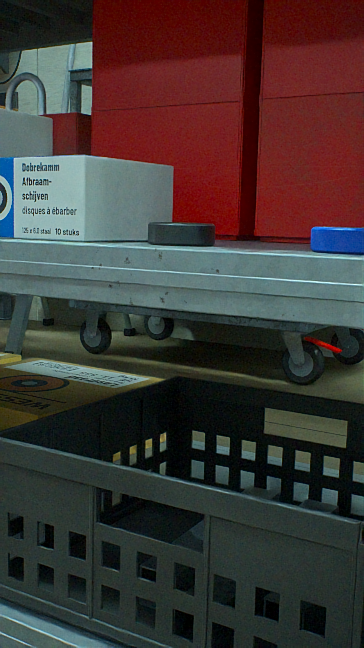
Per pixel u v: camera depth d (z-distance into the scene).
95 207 0.661
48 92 3.107
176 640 0.637
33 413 1.044
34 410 1.060
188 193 0.859
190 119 0.847
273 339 2.678
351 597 0.547
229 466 1.000
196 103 0.841
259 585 0.589
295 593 0.573
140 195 0.713
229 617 0.607
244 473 1.150
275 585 0.581
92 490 0.665
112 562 0.814
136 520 0.929
